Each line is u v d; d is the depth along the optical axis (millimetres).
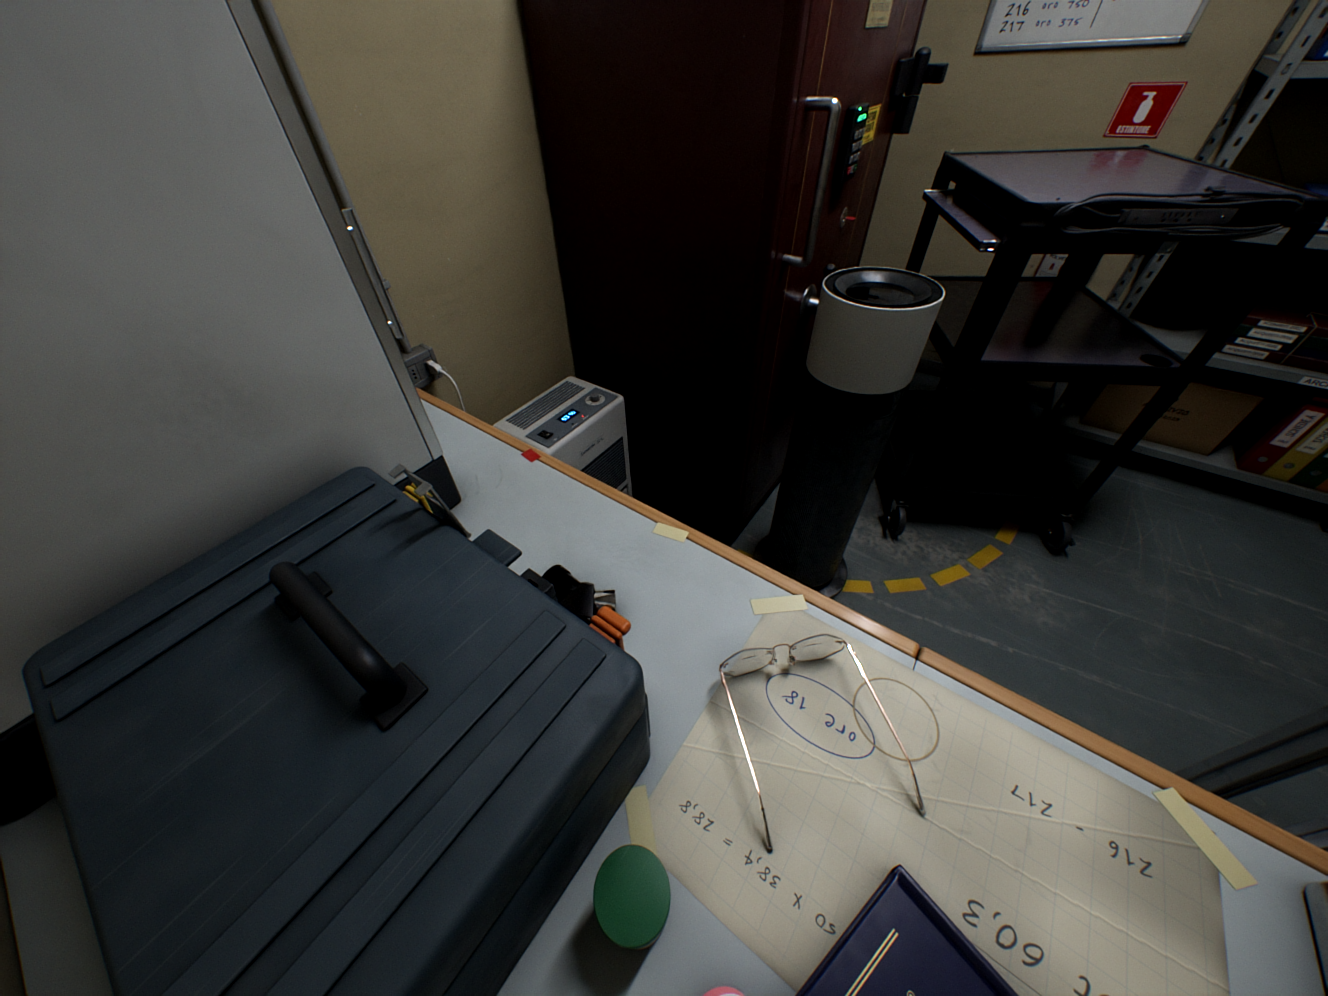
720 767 404
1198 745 1182
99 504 365
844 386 1043
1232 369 1556
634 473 1804
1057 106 1734
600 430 1399
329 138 884
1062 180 1190
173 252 346
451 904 228
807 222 1114
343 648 282
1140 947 313
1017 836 359
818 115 951
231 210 362
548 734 282
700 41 877
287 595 316
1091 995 299
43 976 331
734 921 333
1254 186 1058
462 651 325
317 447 479
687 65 913
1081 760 393
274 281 399
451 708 293
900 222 2223
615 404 1413
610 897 295
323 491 456
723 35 850
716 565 560
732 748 414
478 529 623
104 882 241
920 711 428
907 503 1661
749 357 1197
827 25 845
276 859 244
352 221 481
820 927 328
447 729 284
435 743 278
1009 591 1529
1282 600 1456
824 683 451
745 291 1103
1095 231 1030
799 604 515
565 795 270
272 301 403
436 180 1064
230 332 389
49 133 285
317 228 409
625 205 1171
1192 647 1363
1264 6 1387
